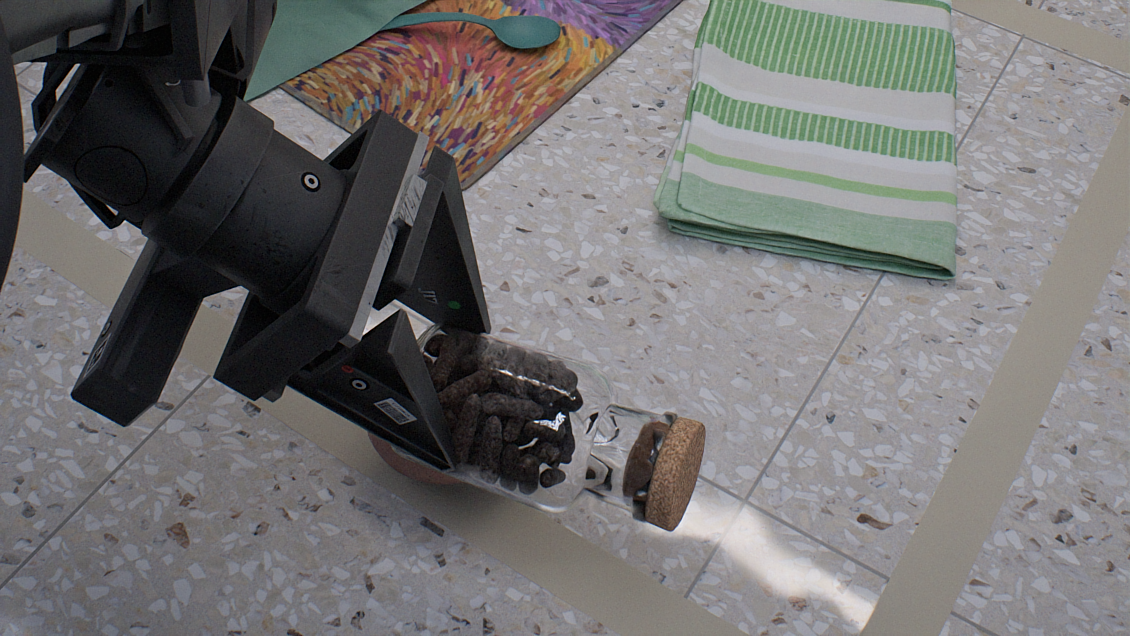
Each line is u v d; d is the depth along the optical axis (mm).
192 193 461
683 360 719
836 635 606
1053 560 634
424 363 497
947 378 713
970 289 757
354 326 460
